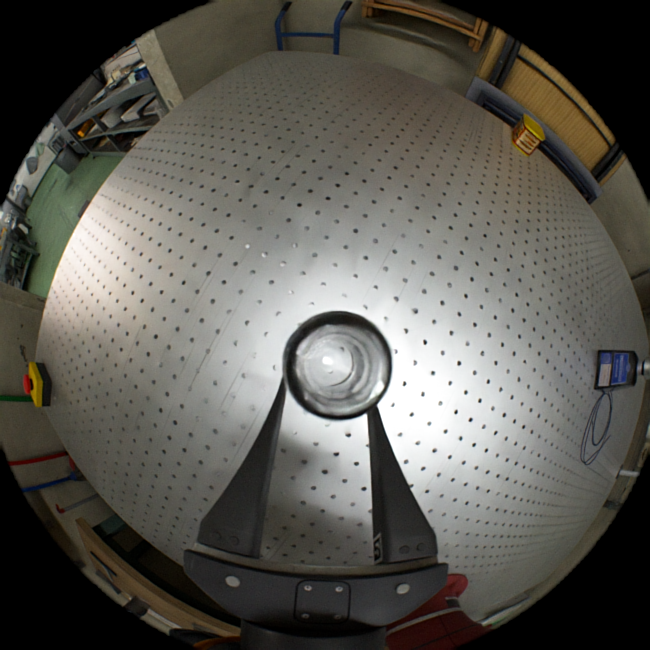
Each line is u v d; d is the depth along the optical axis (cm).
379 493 10.9
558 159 42.0
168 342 26.9
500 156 31.3
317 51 68.8
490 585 20.0
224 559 7.1
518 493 24.0
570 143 33.9
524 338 27.0
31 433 35.0
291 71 34.5
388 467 12.0
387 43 51.1
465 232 28.7
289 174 29.7
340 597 5.3
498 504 23.9
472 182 30.0
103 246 28.8
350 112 31.7
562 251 28.9
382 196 29.2
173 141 31.5
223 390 26.3
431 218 28.9
